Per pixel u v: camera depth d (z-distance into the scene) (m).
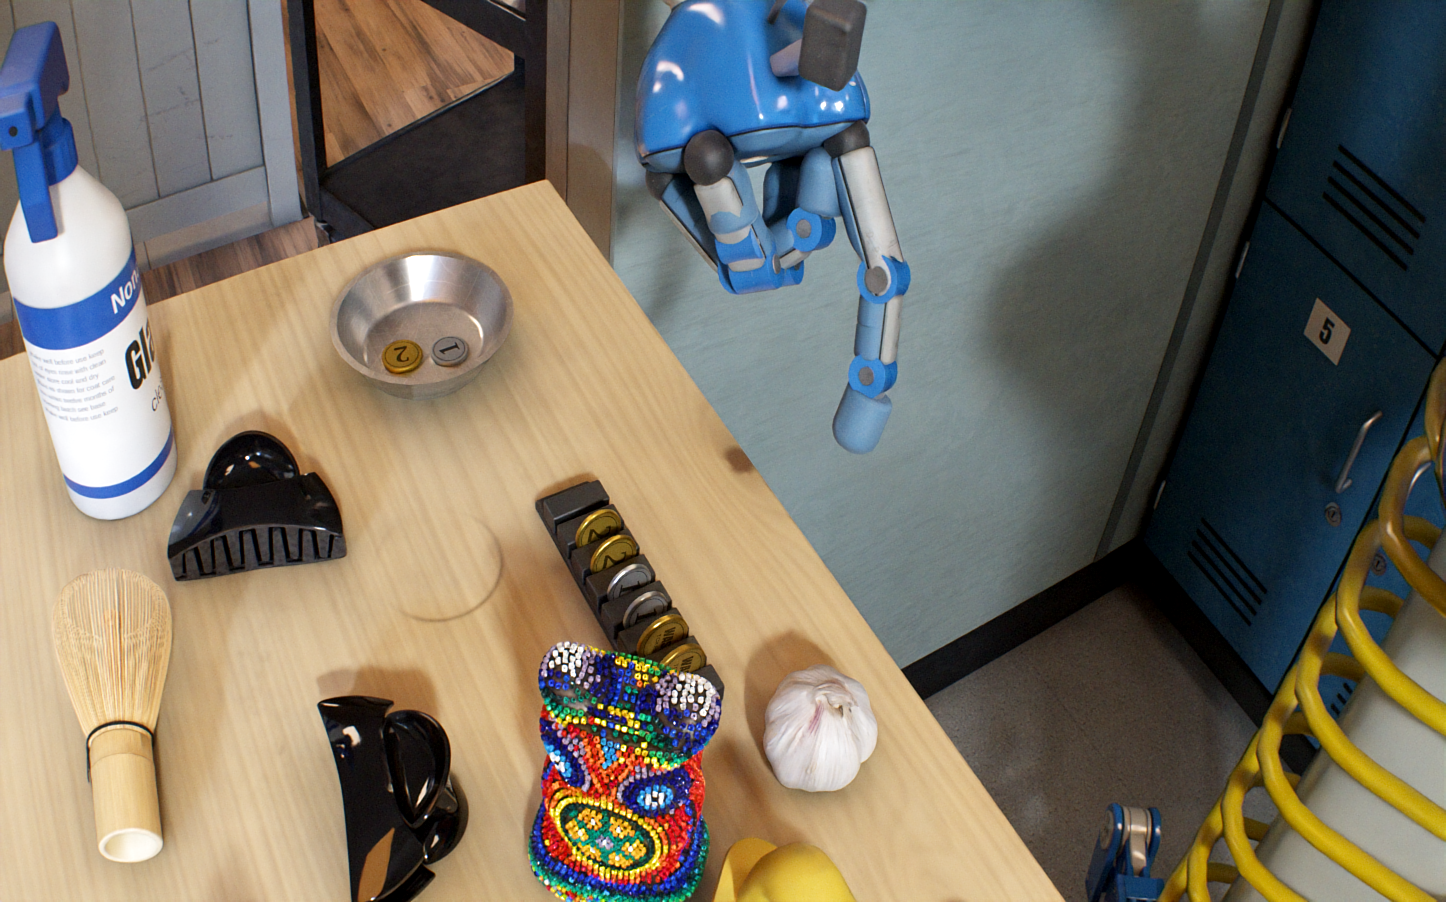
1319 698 0.767
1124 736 1.689
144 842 0.475
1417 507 1.316
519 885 0.492
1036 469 1.511
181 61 2.022
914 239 1.135
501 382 0.694
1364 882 0.749
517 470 0.650
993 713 1.702
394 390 0.666
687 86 0.470
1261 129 1.369
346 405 0.671
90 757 0.503
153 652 0.502
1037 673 1.756
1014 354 1.336
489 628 0.580
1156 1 1.128
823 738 0.511
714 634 0.590
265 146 2.197
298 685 0.545
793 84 0.459
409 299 0.726
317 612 0.574
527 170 1.604
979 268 1.214
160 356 0.684
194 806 0.496
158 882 0.468
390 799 0.473
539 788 0.525
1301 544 1.505
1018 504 1.536
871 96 1.002
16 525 0.586
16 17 1.786
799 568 0.623
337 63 2.756
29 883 0.455
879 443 1.290
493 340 0.692
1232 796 0.882
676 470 0.661
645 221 0.950
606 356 0.717
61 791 0.488
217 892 0.470
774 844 0.517
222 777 0.507
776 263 0.498
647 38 0.853
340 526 0.580
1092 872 1.341
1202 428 1.625
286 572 0.588
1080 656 1.782
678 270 0.998
